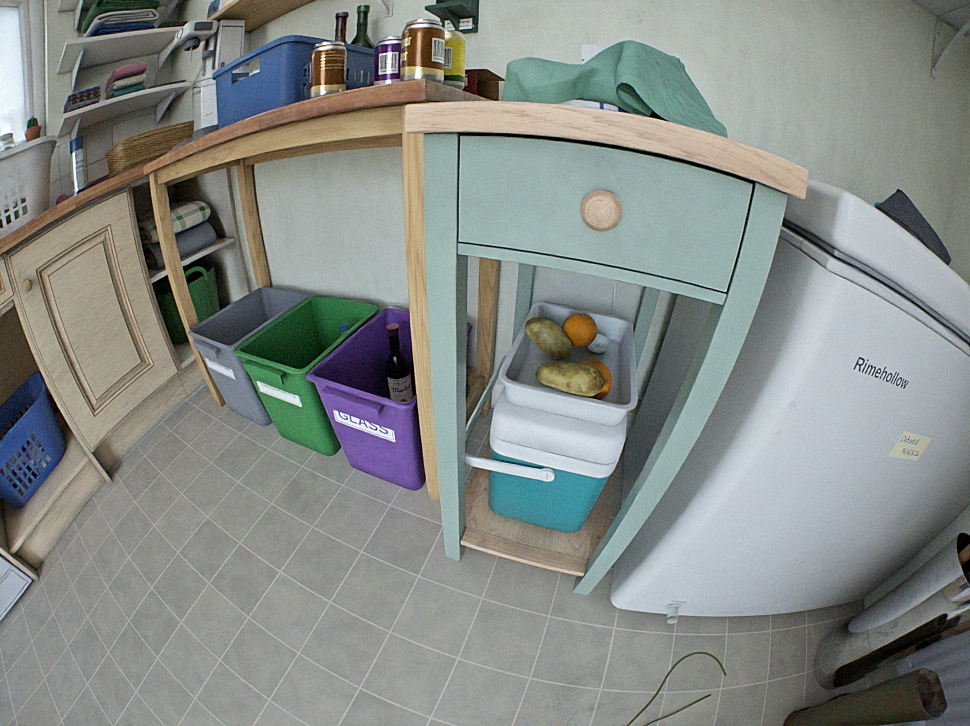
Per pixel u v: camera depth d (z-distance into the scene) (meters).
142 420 0.907
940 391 0.150
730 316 0.287
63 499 0.492
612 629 0.589
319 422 0.891
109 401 0.723
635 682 0.470
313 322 1.139
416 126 0.278
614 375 0.663
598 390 0.514
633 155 0.250
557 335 0.664
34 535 0.312
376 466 0.893
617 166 0.260
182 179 0.753
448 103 0.259
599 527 0.703
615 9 0.490
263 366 0.799
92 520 0.565
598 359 0.708
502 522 0.719
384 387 1.103
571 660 0.537
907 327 0.164
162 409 1.001
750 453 0.315
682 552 0.432
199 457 0.907
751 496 0.339
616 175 0.264
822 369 0.236
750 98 0.490
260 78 0.442
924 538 0.216
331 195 0.979
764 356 0.305
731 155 0.205
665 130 0.216
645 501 0.449
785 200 0.213
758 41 0.389
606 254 0.304
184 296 0.881
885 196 0.400
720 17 0.397
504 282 0.957
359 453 0.885
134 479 0.764
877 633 0.186
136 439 0.877
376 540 0.776
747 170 0.205
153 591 0.494
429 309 0.399
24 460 0.399
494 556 0.758
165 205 0.718
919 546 0.228
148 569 0.540
